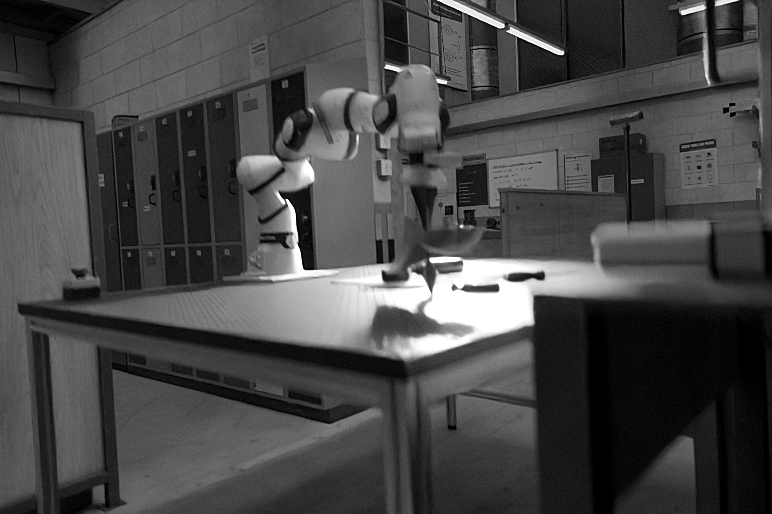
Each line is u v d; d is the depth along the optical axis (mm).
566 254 5210
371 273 1948
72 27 5582
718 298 339
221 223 3447
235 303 1247
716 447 1054
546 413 413
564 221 5185
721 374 808
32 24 5804
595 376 403
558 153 8755
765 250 373
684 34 9442
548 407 412
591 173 8001
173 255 3820
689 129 7597
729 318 851
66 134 2074
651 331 584
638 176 7607
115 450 2180
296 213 3007
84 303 1413
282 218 1886
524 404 2539
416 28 10610
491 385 3568
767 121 530
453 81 11428
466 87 11776
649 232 439
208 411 3322
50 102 6003
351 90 1494
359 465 2444
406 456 657
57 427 2043
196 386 3794
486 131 9526
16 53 5783
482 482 2227
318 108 1555
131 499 2238
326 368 725
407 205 10371
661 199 7728
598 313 408
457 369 723
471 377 747
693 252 416
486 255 4644
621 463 516
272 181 1861
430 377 683
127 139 4122
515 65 11840
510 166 9267
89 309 1274
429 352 664
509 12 11857
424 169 1228
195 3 4264
